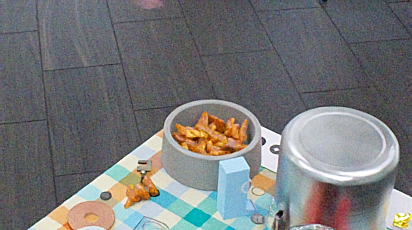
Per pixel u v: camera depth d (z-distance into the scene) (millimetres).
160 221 1403
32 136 2789
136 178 1488
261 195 1463
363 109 2990
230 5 3561
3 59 3161
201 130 1516
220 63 3193
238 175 1358
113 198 1443
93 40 3293
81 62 3163
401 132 2889
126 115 2905
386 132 1316
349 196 1244
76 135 2804
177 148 1449
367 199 1257
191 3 3562
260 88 3070
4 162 2673
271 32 3394
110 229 1382
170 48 3265
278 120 2917
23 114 2885
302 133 1308
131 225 1392
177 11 3502
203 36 3347
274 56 3249
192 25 3413
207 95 3021
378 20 3517
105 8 3502
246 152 1451
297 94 3049
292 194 1291
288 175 1284
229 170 1352
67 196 2558
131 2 3550
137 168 1497
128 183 1476
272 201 1318
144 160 1513
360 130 1320
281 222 1337
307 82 3114
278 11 3537
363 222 1288
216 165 1437
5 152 2714
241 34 3371
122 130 2836
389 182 1272
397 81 3147
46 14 3447
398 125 2921
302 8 3571
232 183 1364
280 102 3004
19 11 3462
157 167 1515
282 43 3329
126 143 2781
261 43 3322
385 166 1252
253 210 1421
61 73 3098
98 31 3349
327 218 1275
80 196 1442
